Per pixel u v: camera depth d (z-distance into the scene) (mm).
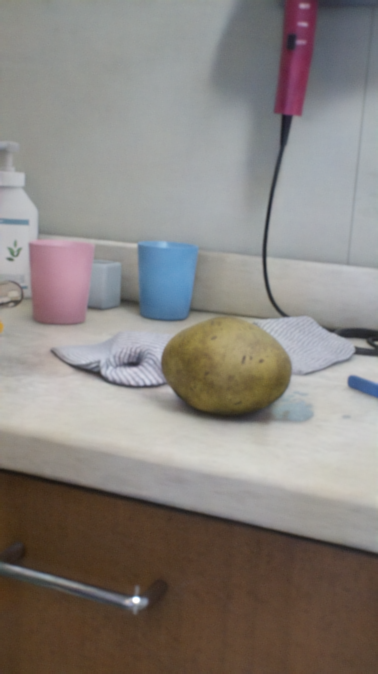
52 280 923
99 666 602
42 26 1122
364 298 996
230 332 613
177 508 561
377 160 984
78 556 595
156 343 782
